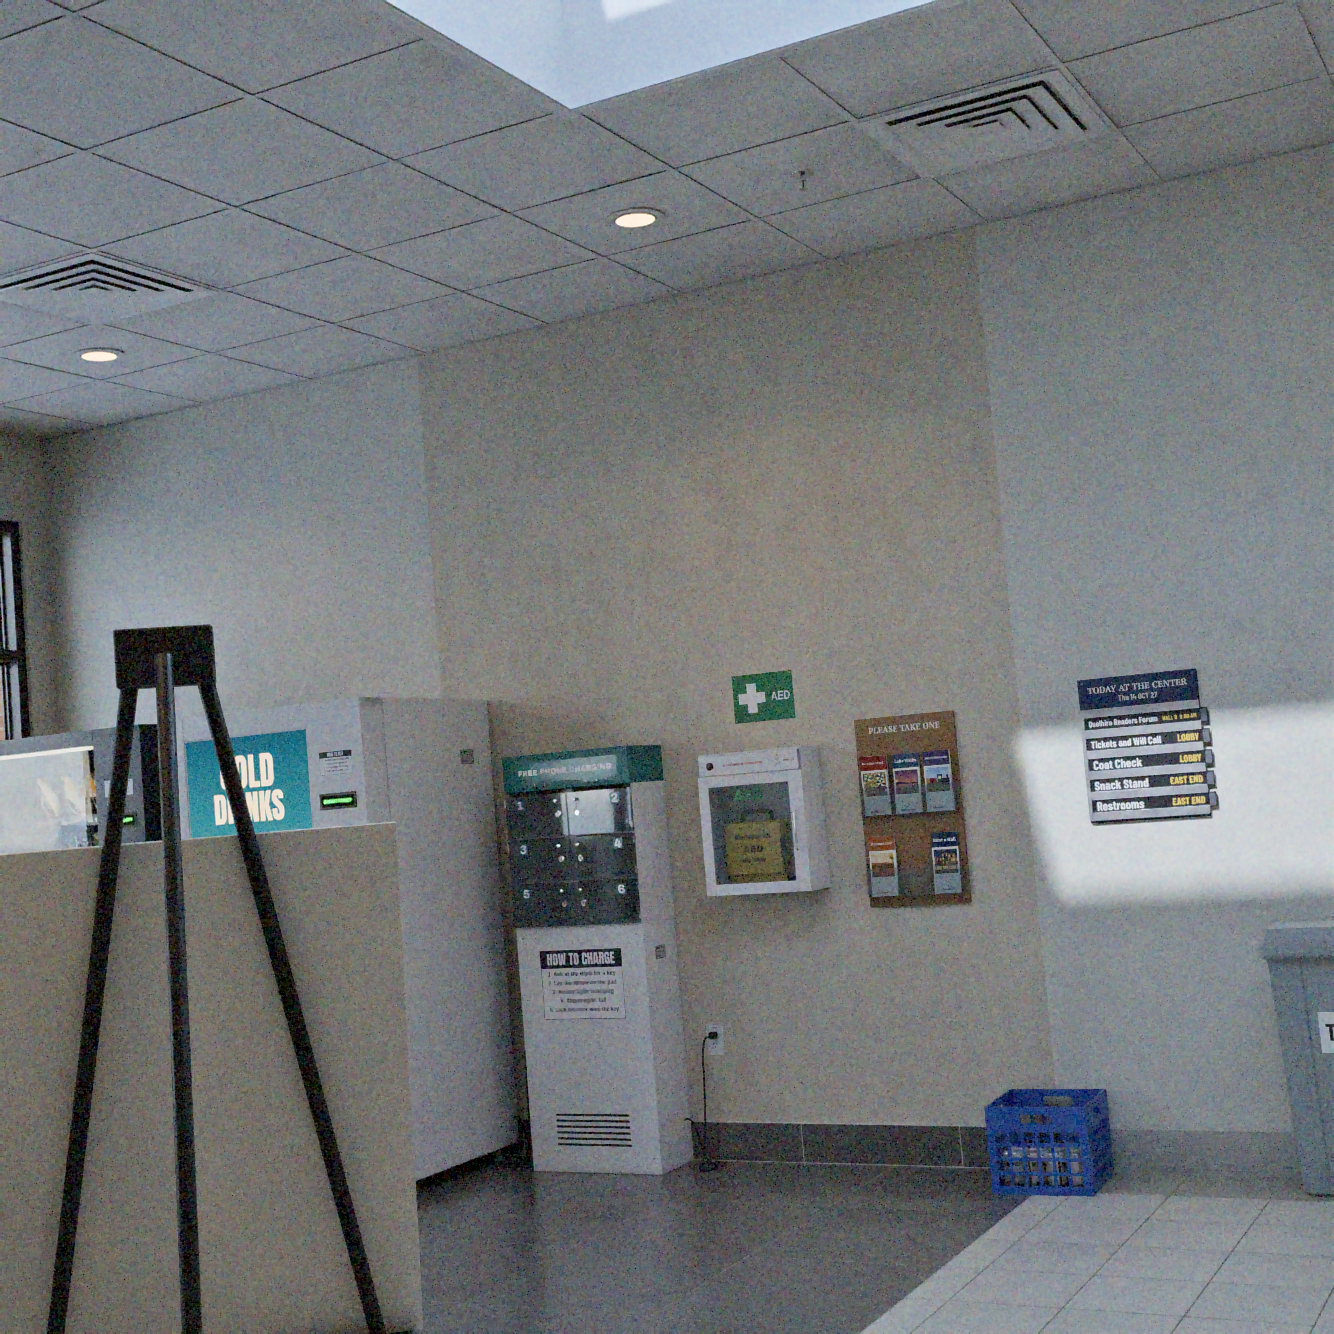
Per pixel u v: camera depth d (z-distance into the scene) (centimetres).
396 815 660.7
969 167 568.6
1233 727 586.3
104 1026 193.4
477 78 470.9
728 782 652.0
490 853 712.2
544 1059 677.6
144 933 192.5
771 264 657.7
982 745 626.3
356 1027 199.6
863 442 650.2
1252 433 585.8
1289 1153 574.4
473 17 457.1
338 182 538.5
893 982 639.8
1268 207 585.2
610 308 698.6
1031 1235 527.5
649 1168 655.2
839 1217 567.8
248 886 194.1
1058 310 617.3
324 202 554.8
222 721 189.2
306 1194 201.8
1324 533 574.5
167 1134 197.1
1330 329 575.2
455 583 733.8
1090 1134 576.6
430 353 742.4
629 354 697.4
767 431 668.5
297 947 196.5
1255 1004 581.1
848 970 648.0
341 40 441.9
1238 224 589.6
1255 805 582.5
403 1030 200.9
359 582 757.1
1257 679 583.1
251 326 684.0
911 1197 586.9
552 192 562.2
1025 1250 511.7
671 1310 480.1
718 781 653.9
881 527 646.1
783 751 641.9
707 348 681.3
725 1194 613.1
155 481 813.0
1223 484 589.7
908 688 639.7
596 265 641.5
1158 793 595.2
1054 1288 472.4
